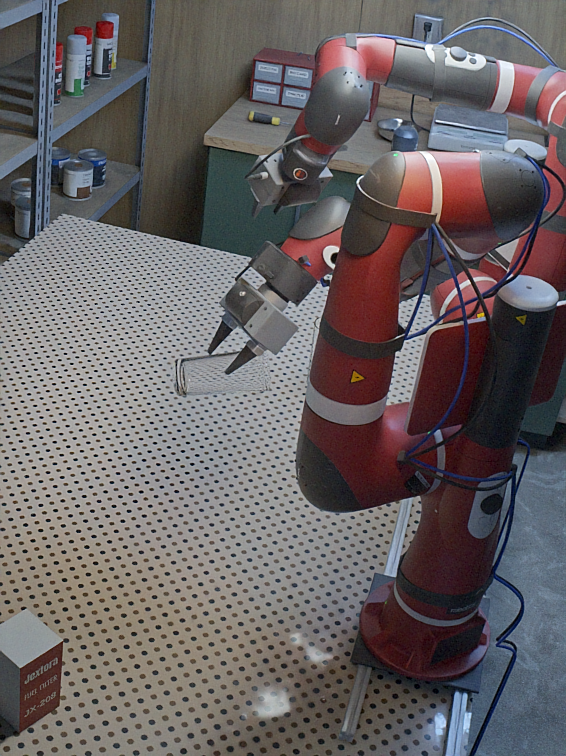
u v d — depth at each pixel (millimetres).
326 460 1133
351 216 1089
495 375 1012
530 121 1513
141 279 2383
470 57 1521
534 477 2681
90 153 3546
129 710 1146
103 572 1414
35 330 2127
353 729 1086
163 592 1374
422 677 1154
